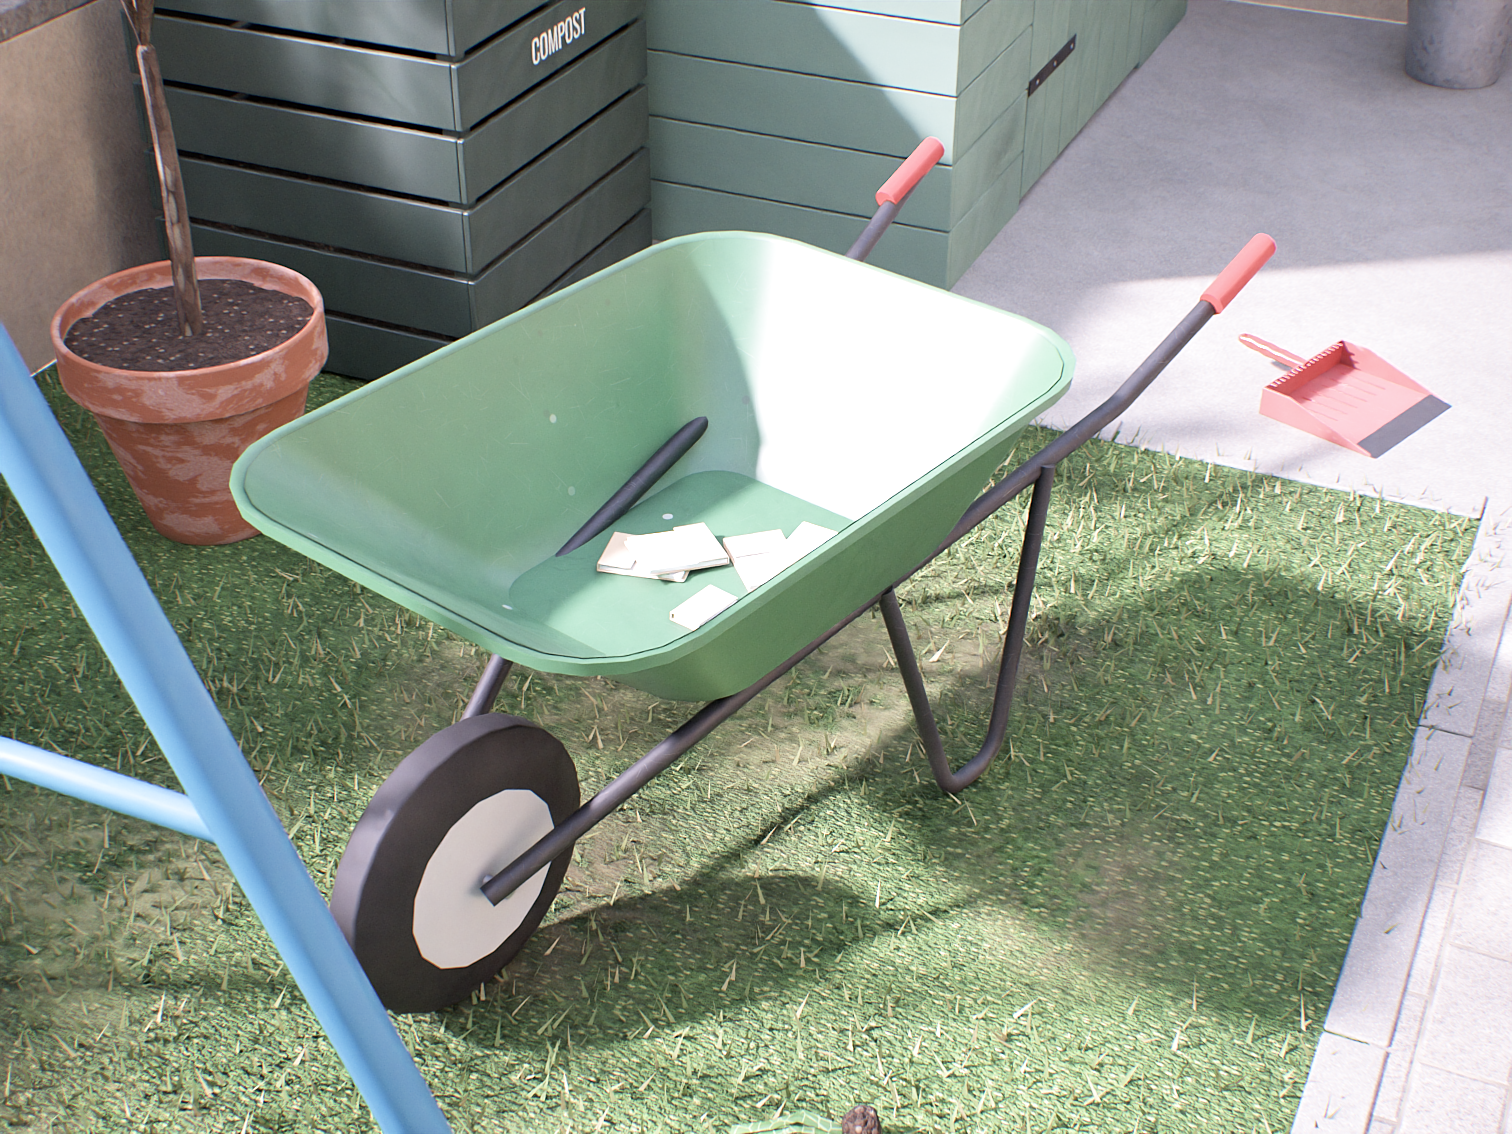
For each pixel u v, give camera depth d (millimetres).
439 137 3234
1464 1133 2195
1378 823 2608
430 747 2187
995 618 2970
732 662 2124
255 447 2234
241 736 2753
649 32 3816
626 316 2608
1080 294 3844
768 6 3692
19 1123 2203
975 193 3863
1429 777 2676
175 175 2904
